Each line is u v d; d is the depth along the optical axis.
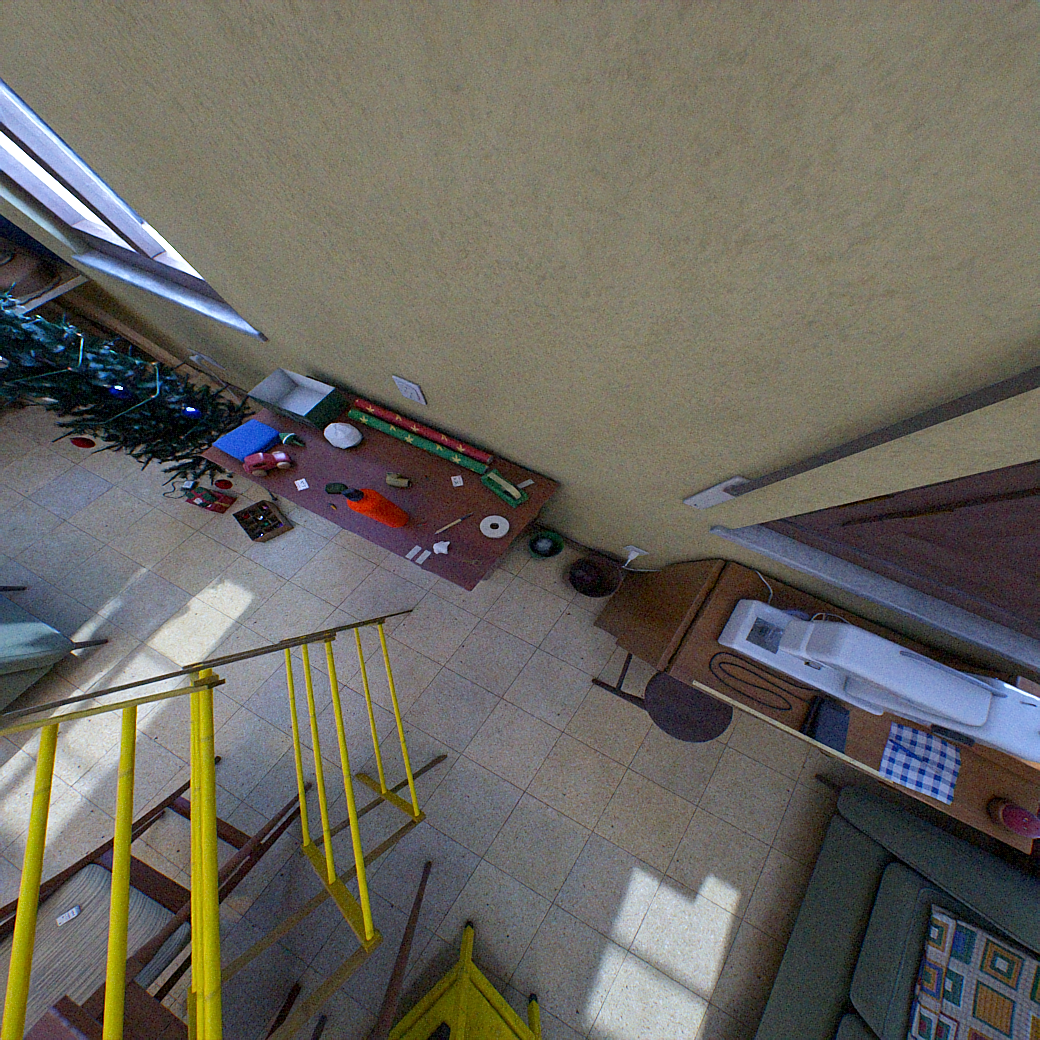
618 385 0.444
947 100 0.159
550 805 1.239
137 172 0.490
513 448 0.820
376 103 0.269
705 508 0.653
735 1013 1.054
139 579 1.515
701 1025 1.044
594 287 0.330
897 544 0.527
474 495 0.858
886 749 0.685
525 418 0.648
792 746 1.317
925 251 0.207
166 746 1.287
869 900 0.942
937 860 0.876
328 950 1.092
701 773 1.281
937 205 0.189
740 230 0.238
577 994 1.064
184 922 0.756
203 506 1.553
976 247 0.197
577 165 0.247
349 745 1.297
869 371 0.286
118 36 0.314
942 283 0.217
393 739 1.306
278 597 1.495
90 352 0.888
